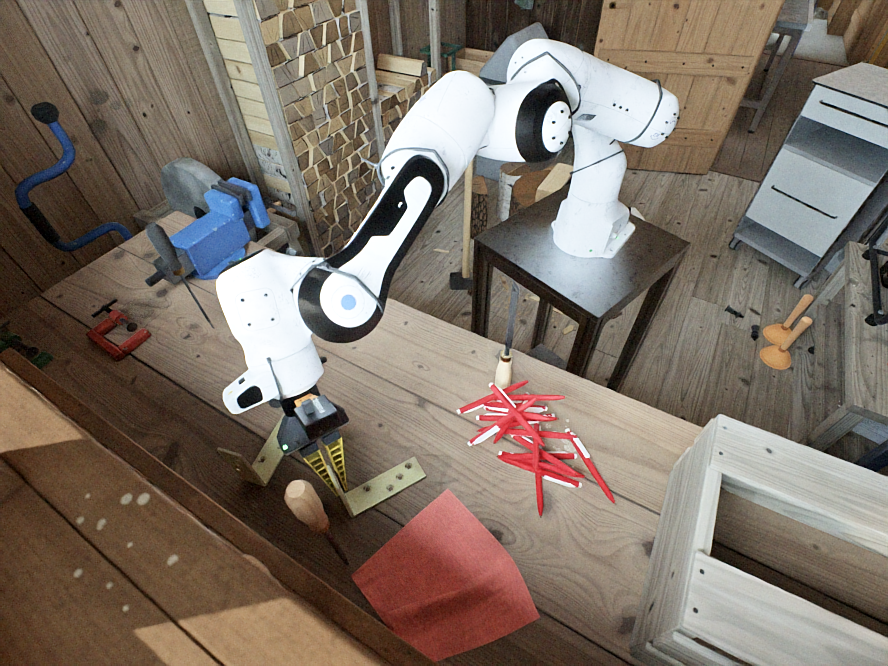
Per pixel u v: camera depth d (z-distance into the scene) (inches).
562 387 32.48
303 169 76.45
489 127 26.26
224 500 27.51
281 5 61.65
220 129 74.62
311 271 19.48
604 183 37.63
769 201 85.03
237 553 11.64
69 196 59.27
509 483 27.86
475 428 30.45
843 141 79.13
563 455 28.38
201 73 68.34
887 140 66.38
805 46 185.57
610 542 25.40
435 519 26.42
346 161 84.77
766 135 131.72
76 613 10.65
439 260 96.25
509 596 23.66
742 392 72.52
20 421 14.29
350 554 25.31
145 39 60.03
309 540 25.86
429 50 101.93
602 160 36.62
